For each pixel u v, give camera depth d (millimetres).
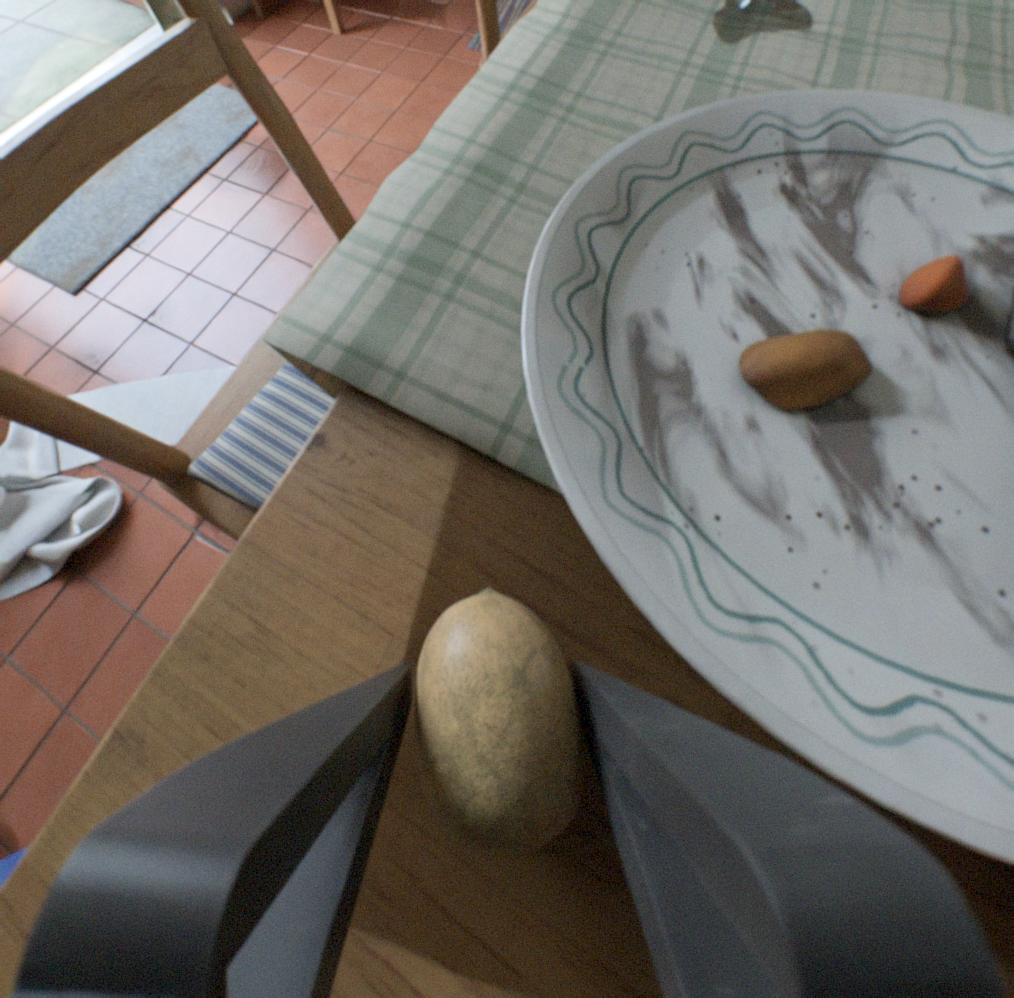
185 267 1224
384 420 178
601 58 264
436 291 190
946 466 149
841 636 125
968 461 150
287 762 69
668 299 186
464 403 171
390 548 156
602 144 234
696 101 246
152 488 945
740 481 151
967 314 174
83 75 1710
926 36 262
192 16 397
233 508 459
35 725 766
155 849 52
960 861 113
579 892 115
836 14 281
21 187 338
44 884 123
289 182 1354
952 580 134
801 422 159
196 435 499
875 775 104
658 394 166
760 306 182
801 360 157
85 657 808
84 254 1262
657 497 143
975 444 152
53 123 345
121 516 924
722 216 204
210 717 137
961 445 152
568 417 151
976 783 104
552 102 246
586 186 197
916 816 100
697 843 61
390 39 1681
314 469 171
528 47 266
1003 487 145
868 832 53
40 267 1251
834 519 144
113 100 371
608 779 94
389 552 156
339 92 1548
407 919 115
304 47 1695
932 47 259
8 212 334
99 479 933
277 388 474
